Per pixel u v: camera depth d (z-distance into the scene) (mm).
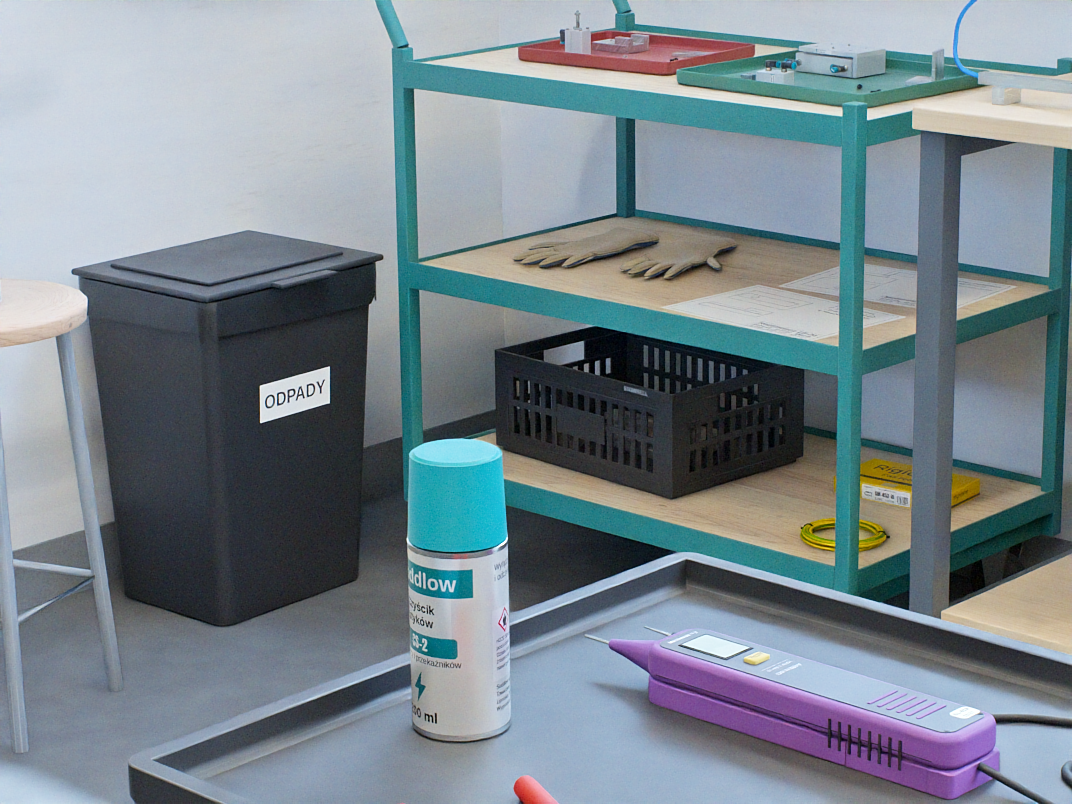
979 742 1333
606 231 4563
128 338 4192
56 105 4207
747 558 3931
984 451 4349
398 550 4584
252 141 4514
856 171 3656
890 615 1530
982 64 4131
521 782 1326
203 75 4412
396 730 1420
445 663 1392
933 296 3614
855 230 3677
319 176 4638
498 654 1401
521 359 4358
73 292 3818
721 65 4084
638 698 1459
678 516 4093
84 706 3919
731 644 1443
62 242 4262
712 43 4319
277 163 4563
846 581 3812
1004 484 4228
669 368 4782
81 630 4227
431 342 4910
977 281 4162
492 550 1383
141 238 4376
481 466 1370
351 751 1394
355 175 4700
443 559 1377
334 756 1388
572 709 1445
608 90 3931
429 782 1354
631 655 1477
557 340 4489
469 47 4850
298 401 4237
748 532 4014
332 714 1430
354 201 4709
